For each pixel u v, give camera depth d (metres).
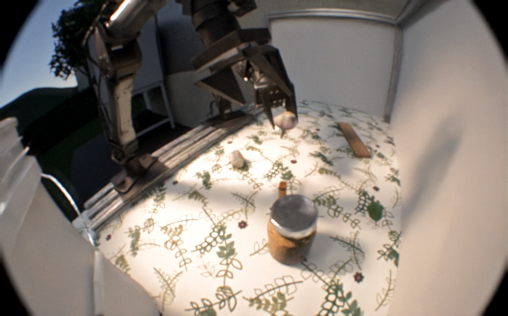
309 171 0.505
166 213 0.408
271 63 0.192
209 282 0.268
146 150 2.212
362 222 0.341
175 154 0.605
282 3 0.906
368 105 0.867
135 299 0.166
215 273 0.283
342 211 0.376
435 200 0.190
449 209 0.140
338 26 0.698
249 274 0.280
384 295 0.198
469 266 0.057
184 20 1.522
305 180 0.475
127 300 0.144
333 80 0.915
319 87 0.994
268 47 0.403
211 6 0.145
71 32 3.010
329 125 0.756
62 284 0.057
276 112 0.919
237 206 0.419
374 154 0.549
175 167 0.551
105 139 2.909
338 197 0.412
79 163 2.184
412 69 0.403
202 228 0.370
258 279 0.271
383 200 0.380
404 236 0.268
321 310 0.209
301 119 0.823
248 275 0.279
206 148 0.650
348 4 0.673
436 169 0.212
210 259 0.308
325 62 0.877
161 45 2.033
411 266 0.186
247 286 0.261
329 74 0.908
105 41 0.181
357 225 0.337
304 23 0.791
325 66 0.892
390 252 0.265
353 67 0.797
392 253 0.262
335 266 0.272
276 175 0.502
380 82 0.747
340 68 0.847
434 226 0.168
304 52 0.911
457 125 0.148
